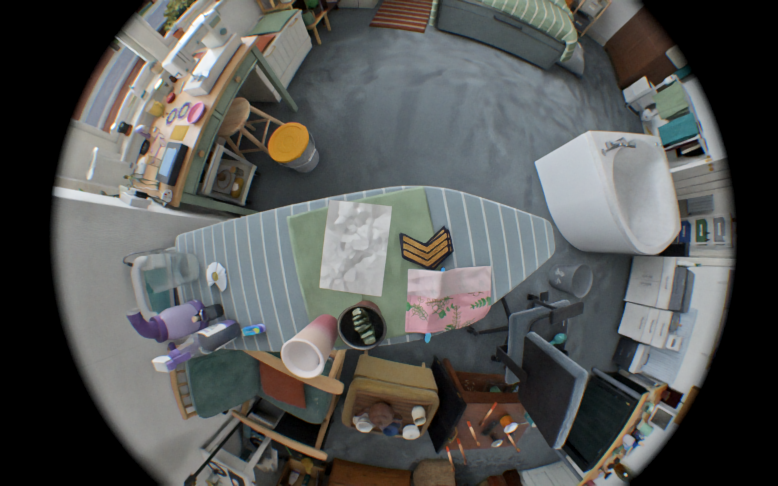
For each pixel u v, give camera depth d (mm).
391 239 465
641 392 845
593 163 849
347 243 463
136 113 531
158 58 500
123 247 345
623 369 1234
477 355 1339
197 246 460
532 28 1020
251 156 1379
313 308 457
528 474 1187
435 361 1275
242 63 704
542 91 1425
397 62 1417
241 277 459
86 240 196
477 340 1343
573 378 420
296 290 459
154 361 196
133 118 530
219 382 686
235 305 456
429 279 443
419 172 1382
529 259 466
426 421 864
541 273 1364
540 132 1406
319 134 1388
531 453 1289
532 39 1131
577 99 1432
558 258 1369
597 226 978
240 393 803
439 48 1429
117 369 250
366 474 1161
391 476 1180
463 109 1404
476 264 465
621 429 679
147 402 341
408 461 1291
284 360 298
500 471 1279
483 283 461
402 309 459
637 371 971
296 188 1372
